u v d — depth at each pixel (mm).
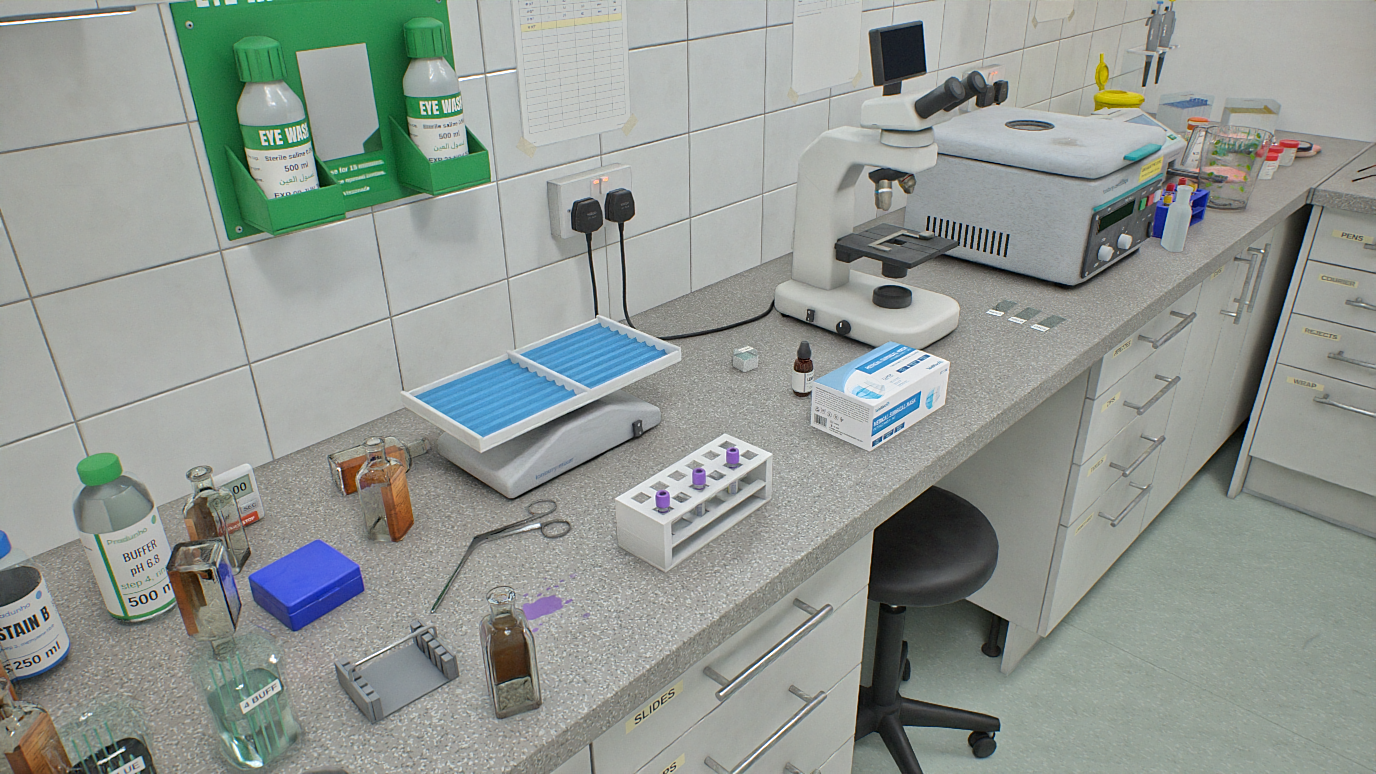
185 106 1065
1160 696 2094
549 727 864
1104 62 2557
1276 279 2551
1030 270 1776
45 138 980
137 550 955
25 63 948
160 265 1100
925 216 1892
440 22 1185
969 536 1685
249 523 1140
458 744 848
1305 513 2684
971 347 1551
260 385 1232
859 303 1590
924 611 2348
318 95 1159
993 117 1923
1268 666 2168
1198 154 2449
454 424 1128
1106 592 2401
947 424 1333
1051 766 1933
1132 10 2796
